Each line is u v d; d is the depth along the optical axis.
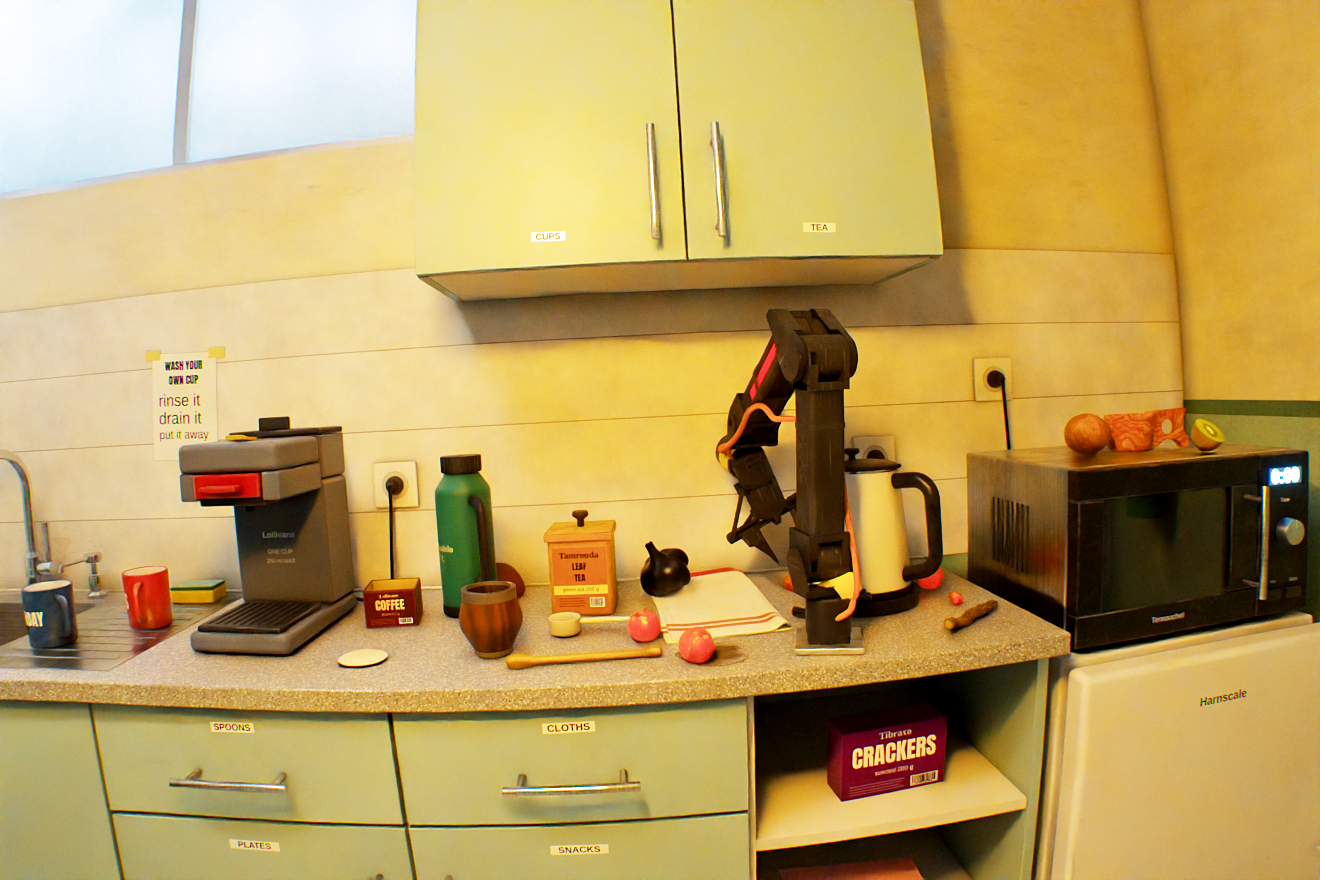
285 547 1.127
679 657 0.954
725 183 1.079
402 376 1.358
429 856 0.884
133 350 1.327
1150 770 0.902
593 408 1.377
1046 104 1.414
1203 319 1.367
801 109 1.082
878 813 0.966
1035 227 1.419
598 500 1.381
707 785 0.900
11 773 0.851
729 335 1.386
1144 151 1.429
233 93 1.395
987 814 0.946
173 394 1.333
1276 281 1.162
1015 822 0.976
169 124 1.389
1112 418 1.116
